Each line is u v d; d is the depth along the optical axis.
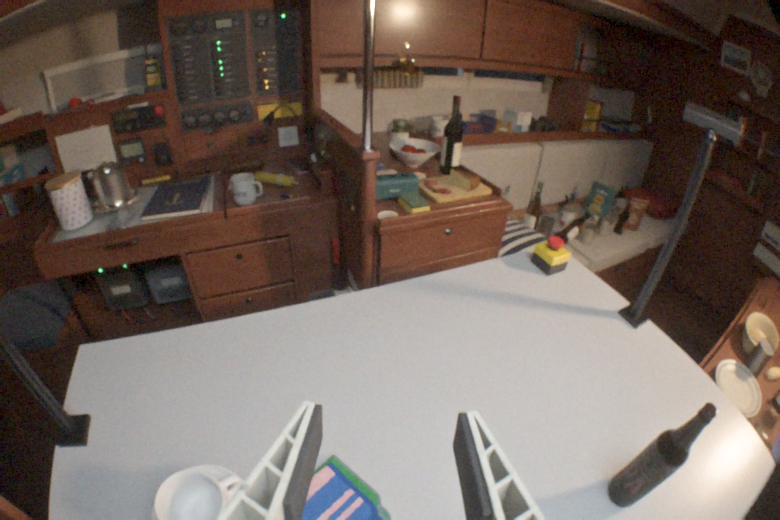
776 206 1.233
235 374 0.572
